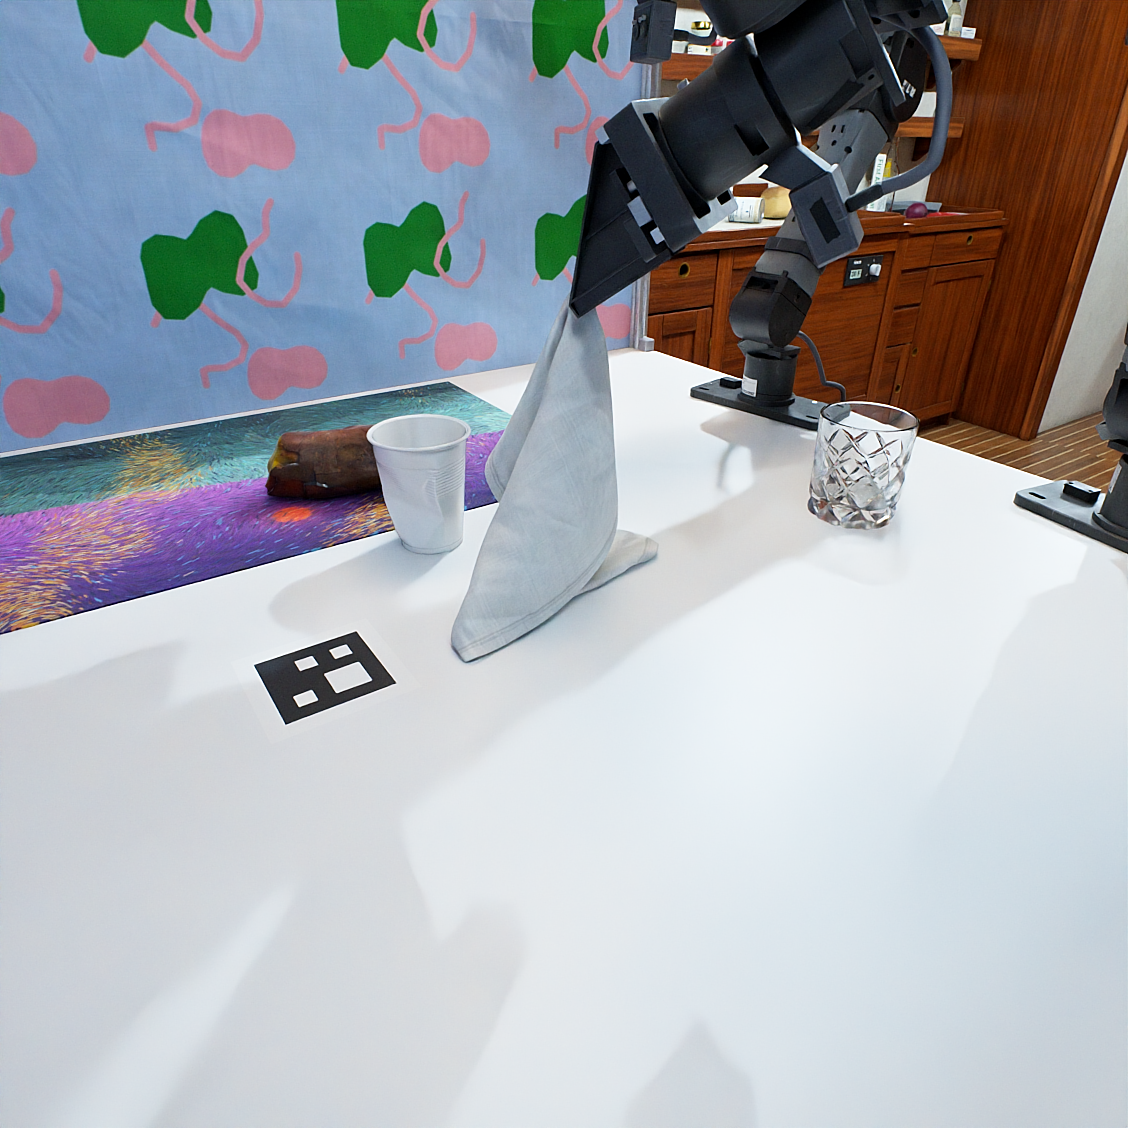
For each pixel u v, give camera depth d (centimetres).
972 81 310.6
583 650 50.7
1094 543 64.4
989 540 64.7
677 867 35.8
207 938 32.5
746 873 35.5
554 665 49.2
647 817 38.4
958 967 31.5
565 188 105.0
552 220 105.8
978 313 320.4
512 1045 28.8
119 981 30.8
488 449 82.1
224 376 90.3
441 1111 26.8
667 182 39.0
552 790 39.9
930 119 295.4
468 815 38.4
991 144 310.9
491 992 30.5
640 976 31.1
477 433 86.4
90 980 30.9
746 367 93.3
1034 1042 29.0
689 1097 27.2
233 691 46.8
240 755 42.0
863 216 256.6
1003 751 42.6
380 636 51.9
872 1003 30.2
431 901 34.1
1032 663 49.7
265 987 30.6
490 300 105.5
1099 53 273.7
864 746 42.9
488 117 95.3
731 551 62.8
